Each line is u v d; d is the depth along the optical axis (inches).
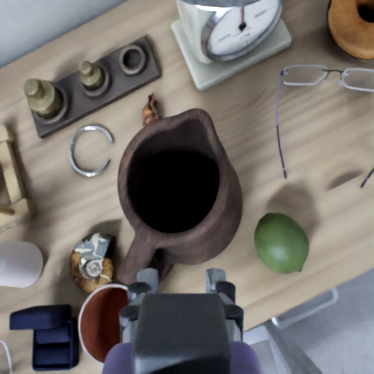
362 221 18.57
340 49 19.87
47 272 20.22
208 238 13.88
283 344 31.09
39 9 20.95
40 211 20.93
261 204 19.38
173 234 12.86
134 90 21.36
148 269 9.58
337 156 19.33
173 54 21.64
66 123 21.29
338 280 18.21
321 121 19.77
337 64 20.24
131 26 22.35
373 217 18.54
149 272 9.41
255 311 18.45
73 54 22.52
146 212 17.57
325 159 19.38
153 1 22.47
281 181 19.47
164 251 15.79
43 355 18.57
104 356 16.87
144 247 12.92
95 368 18.96
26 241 20.71
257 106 20.39
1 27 20.90
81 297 19.73
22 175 21.49
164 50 21.77
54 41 22.87
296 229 16.80
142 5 22.52
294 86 20.33
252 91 20.59
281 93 20.35
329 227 18.73
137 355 4.40
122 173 13.40
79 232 20.40
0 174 21.68
